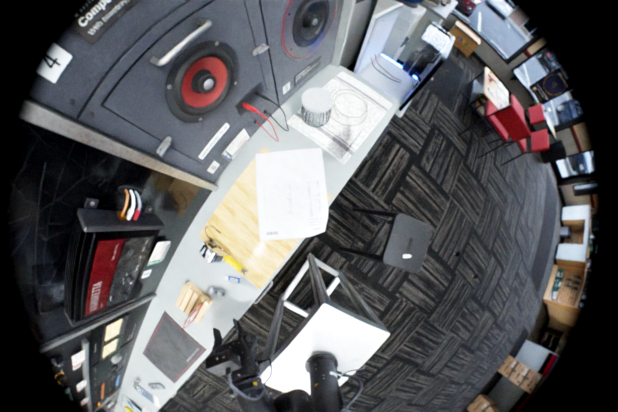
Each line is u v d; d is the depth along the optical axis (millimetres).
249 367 284
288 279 1389
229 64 235
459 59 1611
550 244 1367
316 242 1410
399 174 1448
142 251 276
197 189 443
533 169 1481
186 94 221
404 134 1477
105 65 76
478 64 1628
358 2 616
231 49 213
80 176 119
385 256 761
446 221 1419
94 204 156
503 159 1479
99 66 71
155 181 279
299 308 1254
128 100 134
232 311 502
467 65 1606
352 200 1432
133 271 268
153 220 292
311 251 1405
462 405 1159
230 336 1345
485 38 1157
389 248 763
